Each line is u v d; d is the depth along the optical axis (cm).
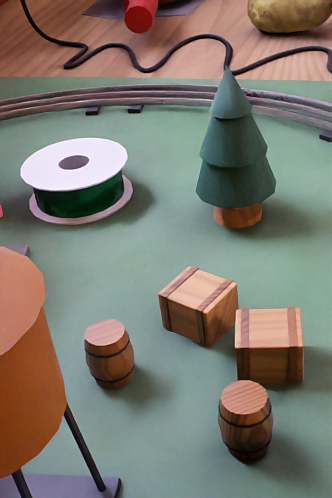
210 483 32.3
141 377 38.3
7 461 23.1
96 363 36.7
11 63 82.2
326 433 33.9
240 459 33.2
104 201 52.1
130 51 79.6
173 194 53.7
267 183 47.3
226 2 92.8
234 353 39.0
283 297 42.5
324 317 40.6
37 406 23.4
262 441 32.4
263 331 36.5
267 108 61.8
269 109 61.7
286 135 59.6
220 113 44.7
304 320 40.6
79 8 97.9
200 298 39.2
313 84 67.7
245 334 36.4
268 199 51.6
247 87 68.8
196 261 46.4
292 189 52.4
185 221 50.4
